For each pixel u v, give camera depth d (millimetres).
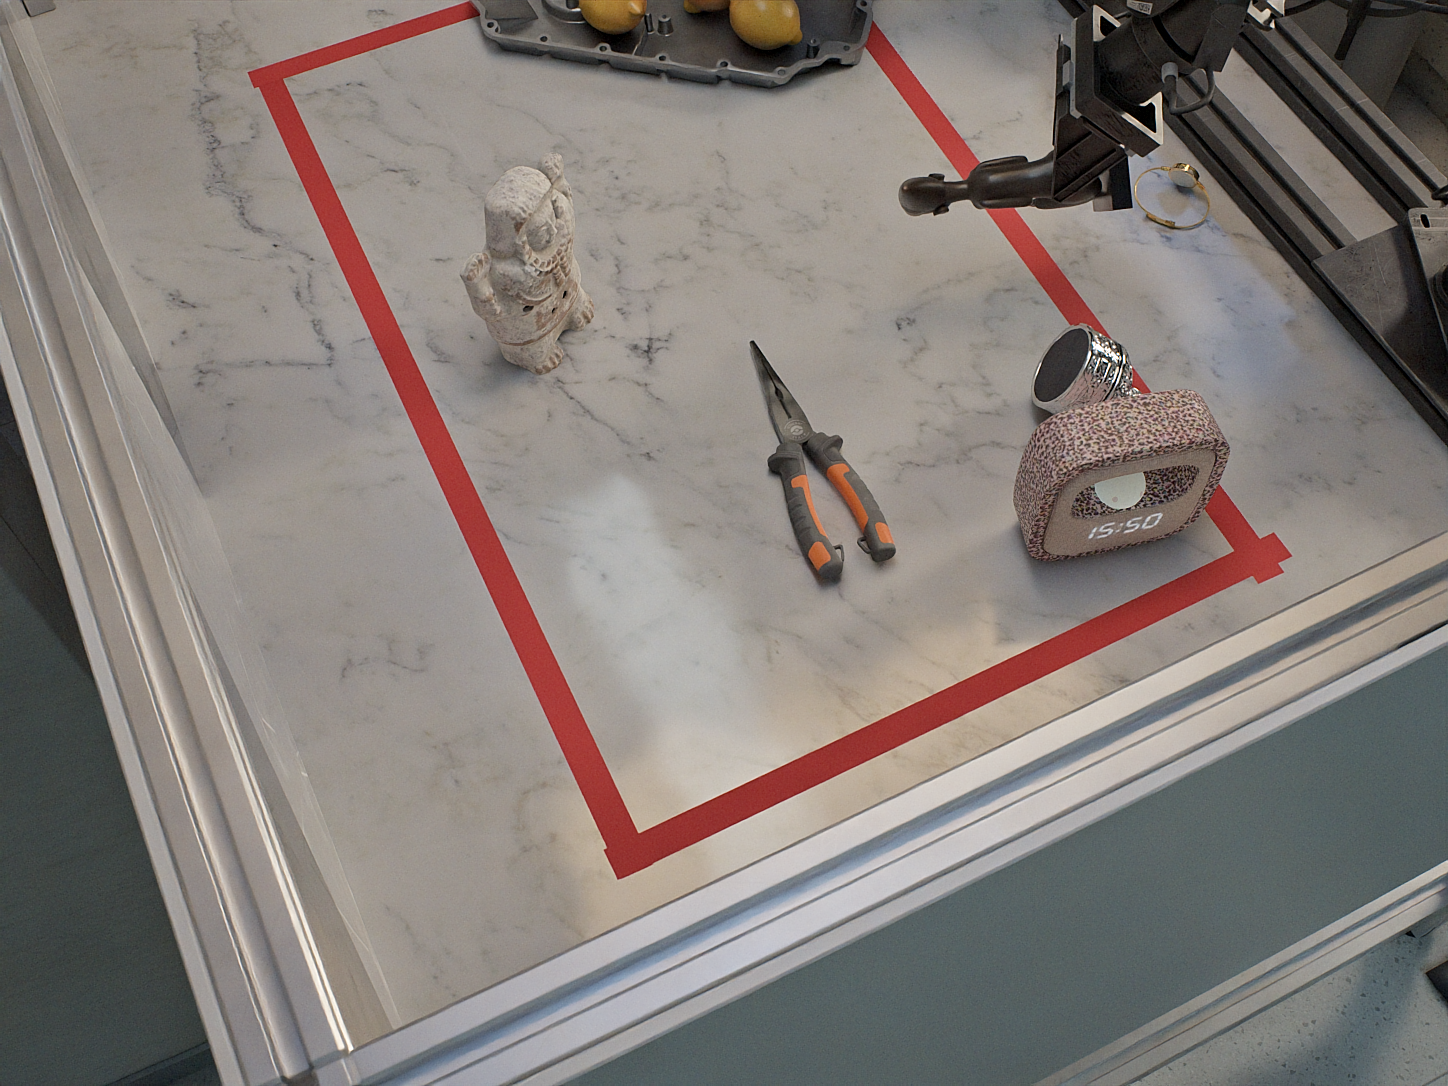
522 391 1311
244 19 1549
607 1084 480
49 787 1176
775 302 1357
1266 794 588
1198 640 1186
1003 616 1199
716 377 1317
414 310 1357
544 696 1168
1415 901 1650
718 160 1443
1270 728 508
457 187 1430
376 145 1458
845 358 1326
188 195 1429
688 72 1479
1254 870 723
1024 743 507
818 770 1136
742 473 1267
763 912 486
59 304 604
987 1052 801
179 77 1508
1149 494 1174
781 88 1490
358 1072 456
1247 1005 1587
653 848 1107
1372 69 2271
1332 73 1439
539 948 1071
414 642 1192
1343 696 515
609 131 1463
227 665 902
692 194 1422
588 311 1343
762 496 1256
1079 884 562
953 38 1523
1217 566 1219
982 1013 694
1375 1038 1784
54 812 1208
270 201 1424
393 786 1133
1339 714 534
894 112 1473
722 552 1230
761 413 1297
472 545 1235
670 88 1492
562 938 1075
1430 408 1275
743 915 486
